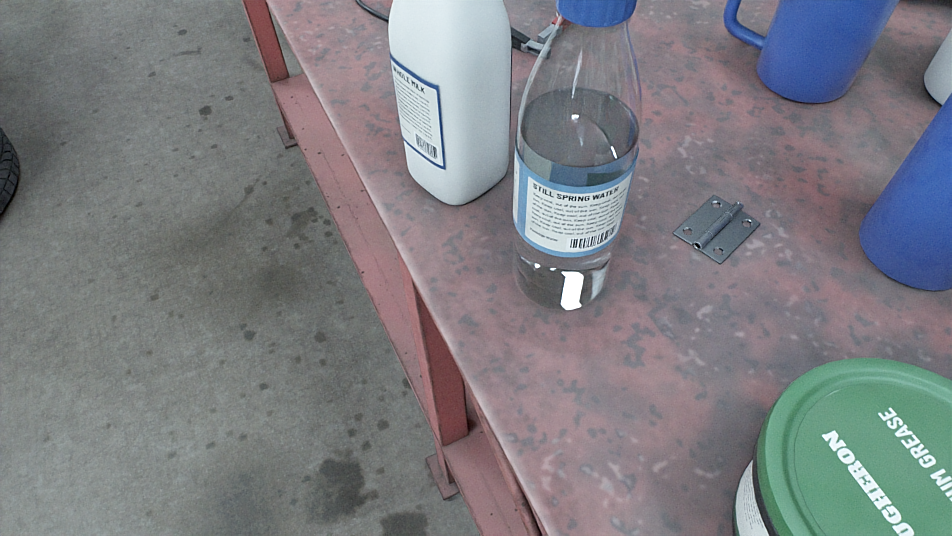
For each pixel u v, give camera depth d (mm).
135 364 1416
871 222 441
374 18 624
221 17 2160
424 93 406
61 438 1322
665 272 446
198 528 1214
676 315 426
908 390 299
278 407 1352
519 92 558
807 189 487
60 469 1285
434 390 917
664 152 513
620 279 444
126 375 1401
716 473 366
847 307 427
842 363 306
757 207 478
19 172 1762
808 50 504
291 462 1284
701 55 582
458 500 1235
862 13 470
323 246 1594
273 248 1594
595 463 371
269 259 1575
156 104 1913
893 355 406
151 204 1685
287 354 1423
